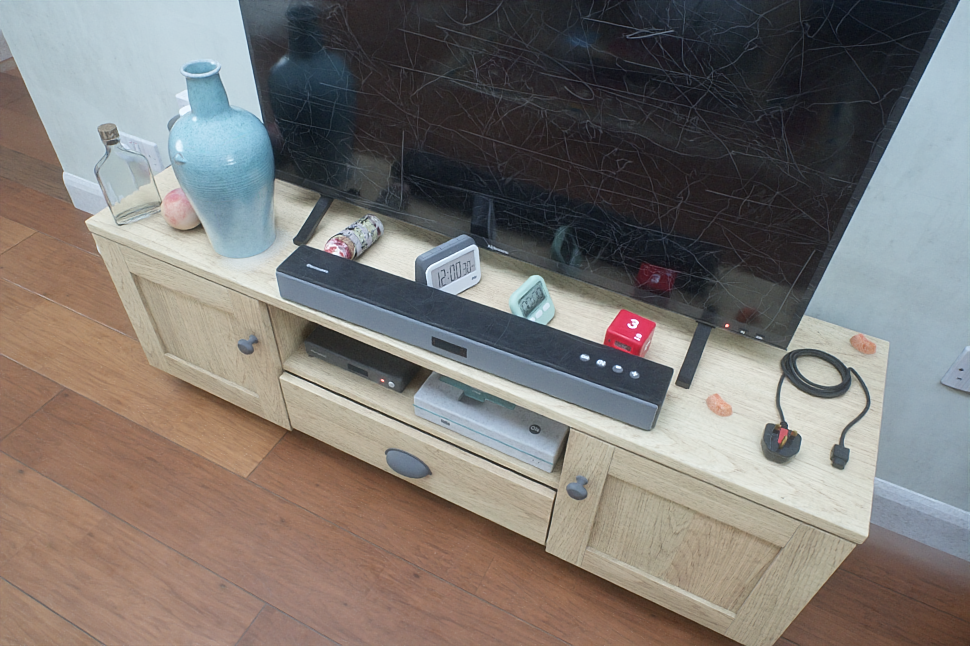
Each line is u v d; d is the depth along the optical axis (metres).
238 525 1.407
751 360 1.111
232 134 1.102
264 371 1.373
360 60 1.080
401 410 1.283
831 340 1.148
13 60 2.872
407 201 1.223
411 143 1.137
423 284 1.129
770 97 0.836
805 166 0.868
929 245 1.058
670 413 1.030
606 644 1.258
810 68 0.796
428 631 1.267
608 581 1.343
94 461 1.507
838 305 1.190
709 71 0.850
